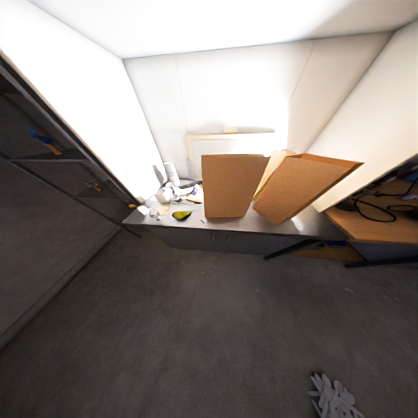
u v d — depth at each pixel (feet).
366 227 1.441
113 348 2.239
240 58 1.278
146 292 2.982
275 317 2.538
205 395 1.827
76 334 2.404
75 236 3.316
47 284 2.833
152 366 2.060
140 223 1.605
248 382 1.909
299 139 1.910
